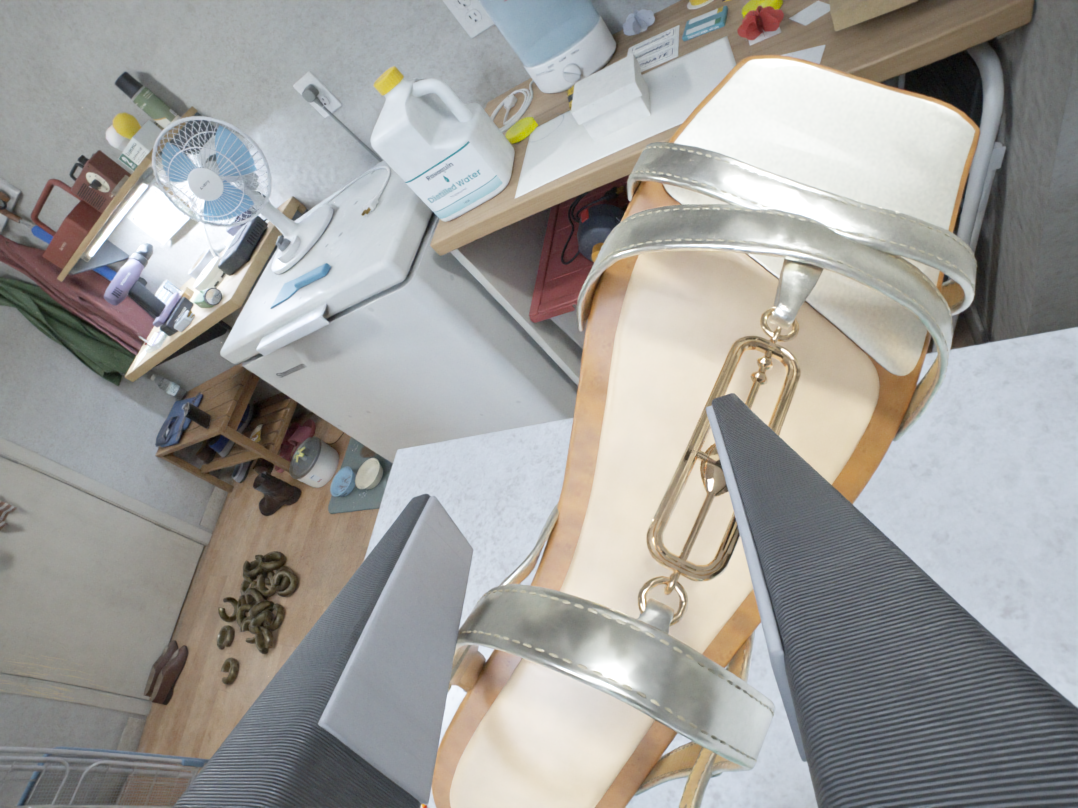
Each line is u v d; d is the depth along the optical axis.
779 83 0.117
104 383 2.389
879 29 0.591
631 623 0.076
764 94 0.119
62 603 2.092
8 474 2.009
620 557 0.140
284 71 1.189
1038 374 0.316
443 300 1.021
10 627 1.925
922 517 0.321
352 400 1.346
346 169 1.438
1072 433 0.290
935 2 0.559
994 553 0.287
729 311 0.129
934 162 0.110
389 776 0.063
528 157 0.925
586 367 0.144
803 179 0.120
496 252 1.106
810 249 0.098
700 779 0.112
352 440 2.334
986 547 0.291
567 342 1.284
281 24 1.087
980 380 0.337
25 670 1.937
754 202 0.104
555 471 0.519
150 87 1.245
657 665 0.072
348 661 0.065
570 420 0.541
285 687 0.063
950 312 0.102
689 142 0.127
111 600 2.261
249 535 2.477
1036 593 0.266
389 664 0.070
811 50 0.643
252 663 1.989
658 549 0.084
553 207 1.302
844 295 0.122
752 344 0.097
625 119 0.787
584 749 0.145
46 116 1.346
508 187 0.906
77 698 2.048
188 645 2.341
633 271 0.136
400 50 1.125
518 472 0.545
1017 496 0.293
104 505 2.315
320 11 1.057
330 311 1.047
